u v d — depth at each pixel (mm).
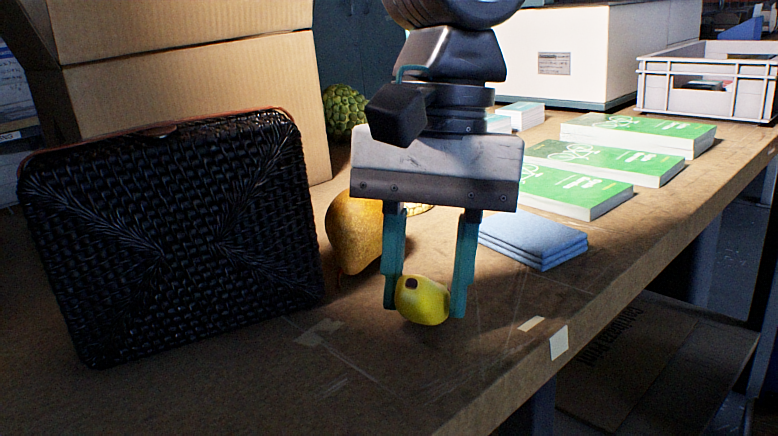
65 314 353
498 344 369
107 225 347
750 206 2617
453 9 293
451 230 561
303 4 664
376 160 339
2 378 382
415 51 330
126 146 348
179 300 386
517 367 346
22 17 479
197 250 379
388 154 337
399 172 340
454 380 338
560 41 984
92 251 349
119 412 336
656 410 1138
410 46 340
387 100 265
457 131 321
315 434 305
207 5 574
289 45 671
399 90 268
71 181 329
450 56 309
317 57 3531
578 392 1202
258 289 411
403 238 367
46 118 630
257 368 370
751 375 1408
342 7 3571
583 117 862
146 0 525
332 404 328
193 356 390
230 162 370
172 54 569
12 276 561
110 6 503
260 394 343
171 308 386
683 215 536
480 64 318
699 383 1198
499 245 497
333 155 902
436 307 357
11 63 2743
